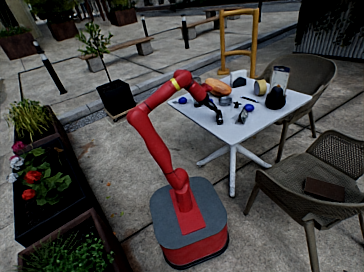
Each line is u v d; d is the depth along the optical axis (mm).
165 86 948
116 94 2788
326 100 2586
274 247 1294
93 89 4289
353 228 1314
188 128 2545
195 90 1036
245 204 1571
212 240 1167
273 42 5098
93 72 5396
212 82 1524
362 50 3276
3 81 5806
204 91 1076
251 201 1344
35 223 1221
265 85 1365
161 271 1281
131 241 1469
